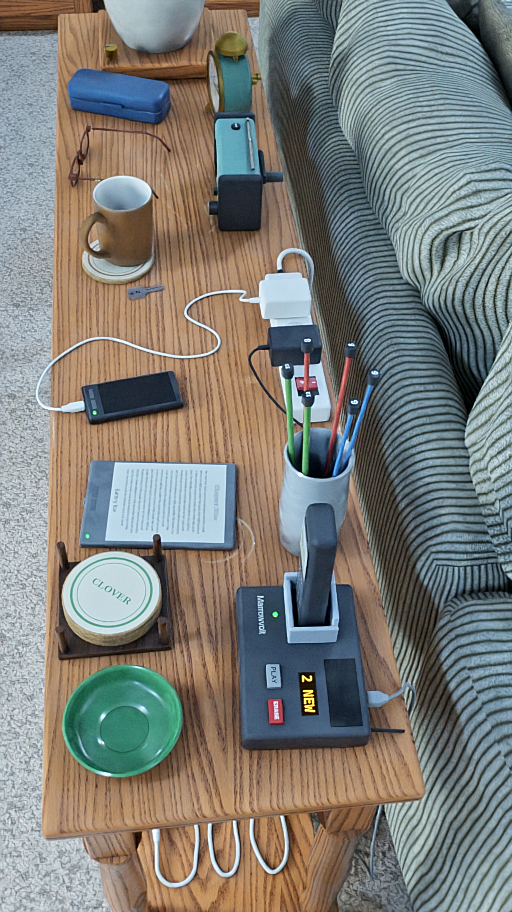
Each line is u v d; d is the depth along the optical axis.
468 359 1.401
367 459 1.355
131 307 1.298
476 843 1.056
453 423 1.228
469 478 1.173
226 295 1.320
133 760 0.893
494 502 1.120
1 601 1.831
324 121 1.659
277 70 1.945
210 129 1.574
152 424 1.168
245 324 1.284
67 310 1.291
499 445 1.113
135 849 1.017
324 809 0.893
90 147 1.531
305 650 0.949
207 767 0.902
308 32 1.844
